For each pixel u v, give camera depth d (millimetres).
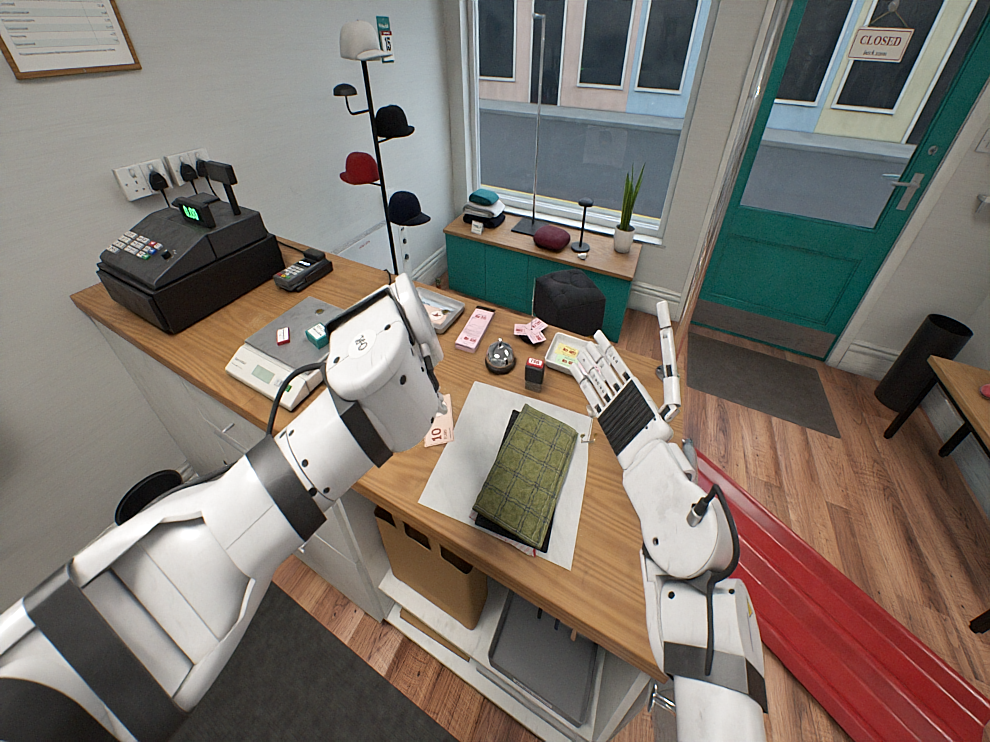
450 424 775
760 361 2472
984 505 1692
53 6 989
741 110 2059
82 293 1145
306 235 1931
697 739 298
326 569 1256
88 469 1285
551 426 753
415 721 1153
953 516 1670
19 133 986
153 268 954
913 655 1264
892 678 1190
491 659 968
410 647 1300
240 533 278
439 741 1121
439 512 636
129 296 981
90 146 1123
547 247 2553
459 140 2972
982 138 1687
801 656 1239
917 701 1145
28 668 203
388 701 1188
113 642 228
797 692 1214
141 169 1227
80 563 233
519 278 2734
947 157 1768
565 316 2047
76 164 1103
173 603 267
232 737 1114
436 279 3044
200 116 1379
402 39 2263
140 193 1238
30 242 1048
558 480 668
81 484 1274
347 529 967
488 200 2774
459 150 3013
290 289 1138
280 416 788
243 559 279
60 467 1213
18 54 951
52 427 1174
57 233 1096
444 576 964
